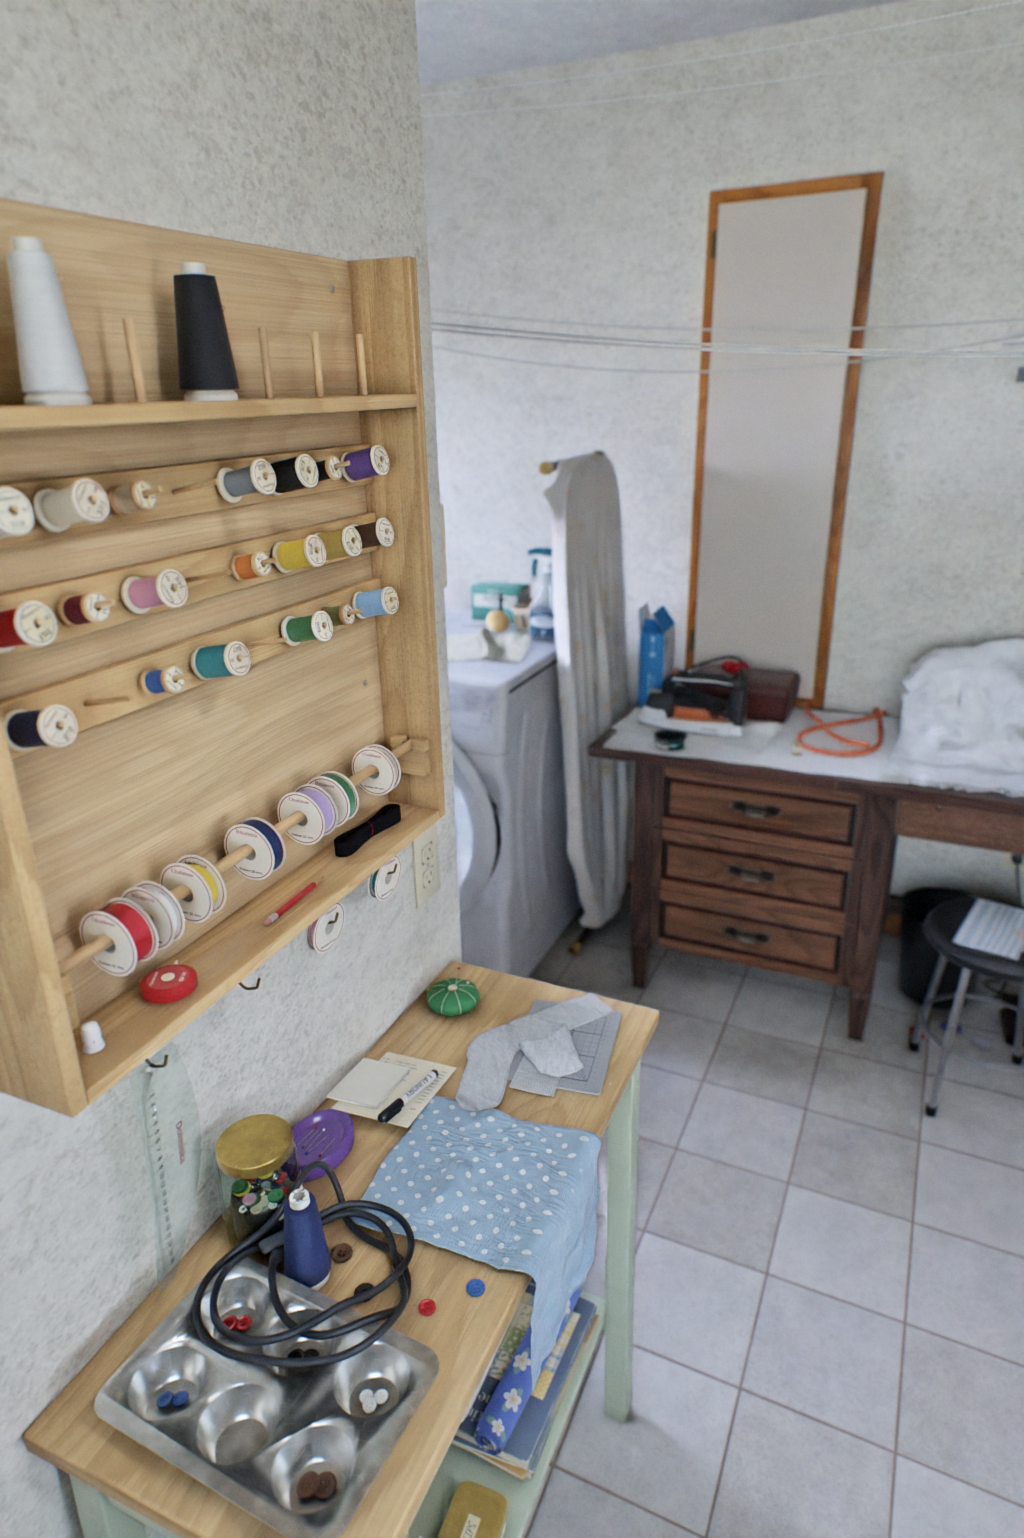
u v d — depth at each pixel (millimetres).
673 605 3038
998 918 2305
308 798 1036
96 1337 955
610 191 2715
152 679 850
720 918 2647
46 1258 883
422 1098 1242
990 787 2276
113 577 819
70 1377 932
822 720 2753
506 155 2797
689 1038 2629
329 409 949
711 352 2712
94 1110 908
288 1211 978
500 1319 970
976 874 2935
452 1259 1036
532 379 2982
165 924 852
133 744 879
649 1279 1939
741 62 2492
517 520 3160
